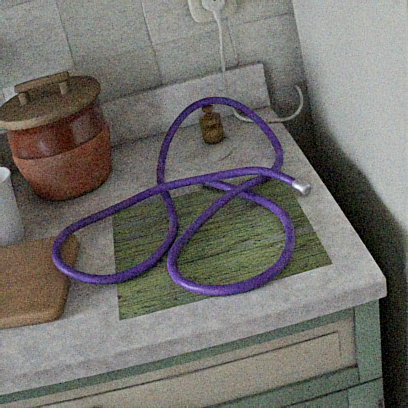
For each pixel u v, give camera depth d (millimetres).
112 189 1132
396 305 1011
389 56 762
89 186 1125
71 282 915
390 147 856
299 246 872
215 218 979
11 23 1167
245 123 1248
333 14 939
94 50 1218
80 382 817
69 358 774
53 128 1049
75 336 809
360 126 970
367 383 896
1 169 1044
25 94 1093
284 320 781
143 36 1219
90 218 1018
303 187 970
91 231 1025
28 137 1057
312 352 853
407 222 863
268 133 1132
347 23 886
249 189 1030
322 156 1283
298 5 1129
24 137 1060
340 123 1081
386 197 932
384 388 1215
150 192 1048
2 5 1148
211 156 1158
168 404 861
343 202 1208
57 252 928
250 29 1242
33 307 850
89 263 948
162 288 858
